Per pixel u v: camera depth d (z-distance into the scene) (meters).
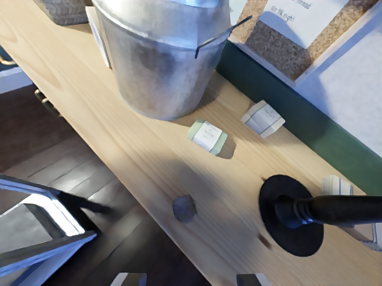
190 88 0.281
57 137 1.122
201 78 0.275
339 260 0.301
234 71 0.448
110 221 0.968
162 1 0.170
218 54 0.259
